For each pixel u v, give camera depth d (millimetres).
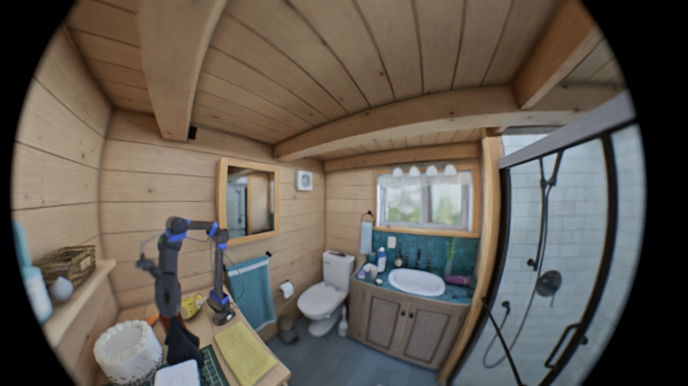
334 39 282
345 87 493
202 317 421
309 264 1518
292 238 1327
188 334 211
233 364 256
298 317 1306
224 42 238
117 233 296
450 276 785
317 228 1660
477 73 282
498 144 451
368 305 930
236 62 320
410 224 1285
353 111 672
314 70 403
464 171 941
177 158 568
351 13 204
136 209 387
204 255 677
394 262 1238
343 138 734
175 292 232
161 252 268
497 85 284
